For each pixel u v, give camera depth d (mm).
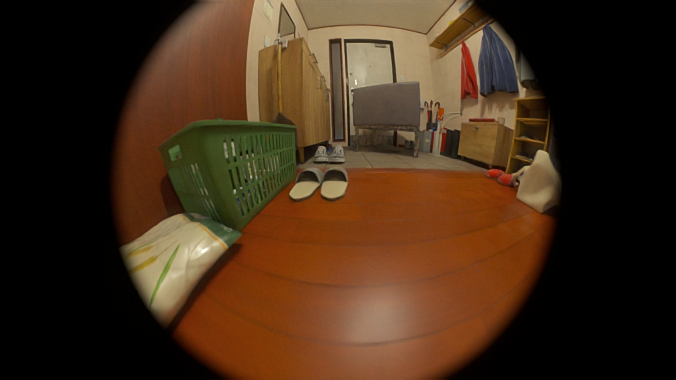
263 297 117
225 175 199
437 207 298
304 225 274
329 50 1506
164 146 141
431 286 116
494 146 550
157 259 55
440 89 1368
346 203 361
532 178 155
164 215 190
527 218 129
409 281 133
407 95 866
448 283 110
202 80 267
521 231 112
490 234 155
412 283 129
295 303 116
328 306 115
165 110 164
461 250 153
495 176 443
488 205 251
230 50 332
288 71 628
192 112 272
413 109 885
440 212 274
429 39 1107
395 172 627
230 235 167
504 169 595
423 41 1194
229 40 295
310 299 123
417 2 542
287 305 112
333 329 87
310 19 1101
